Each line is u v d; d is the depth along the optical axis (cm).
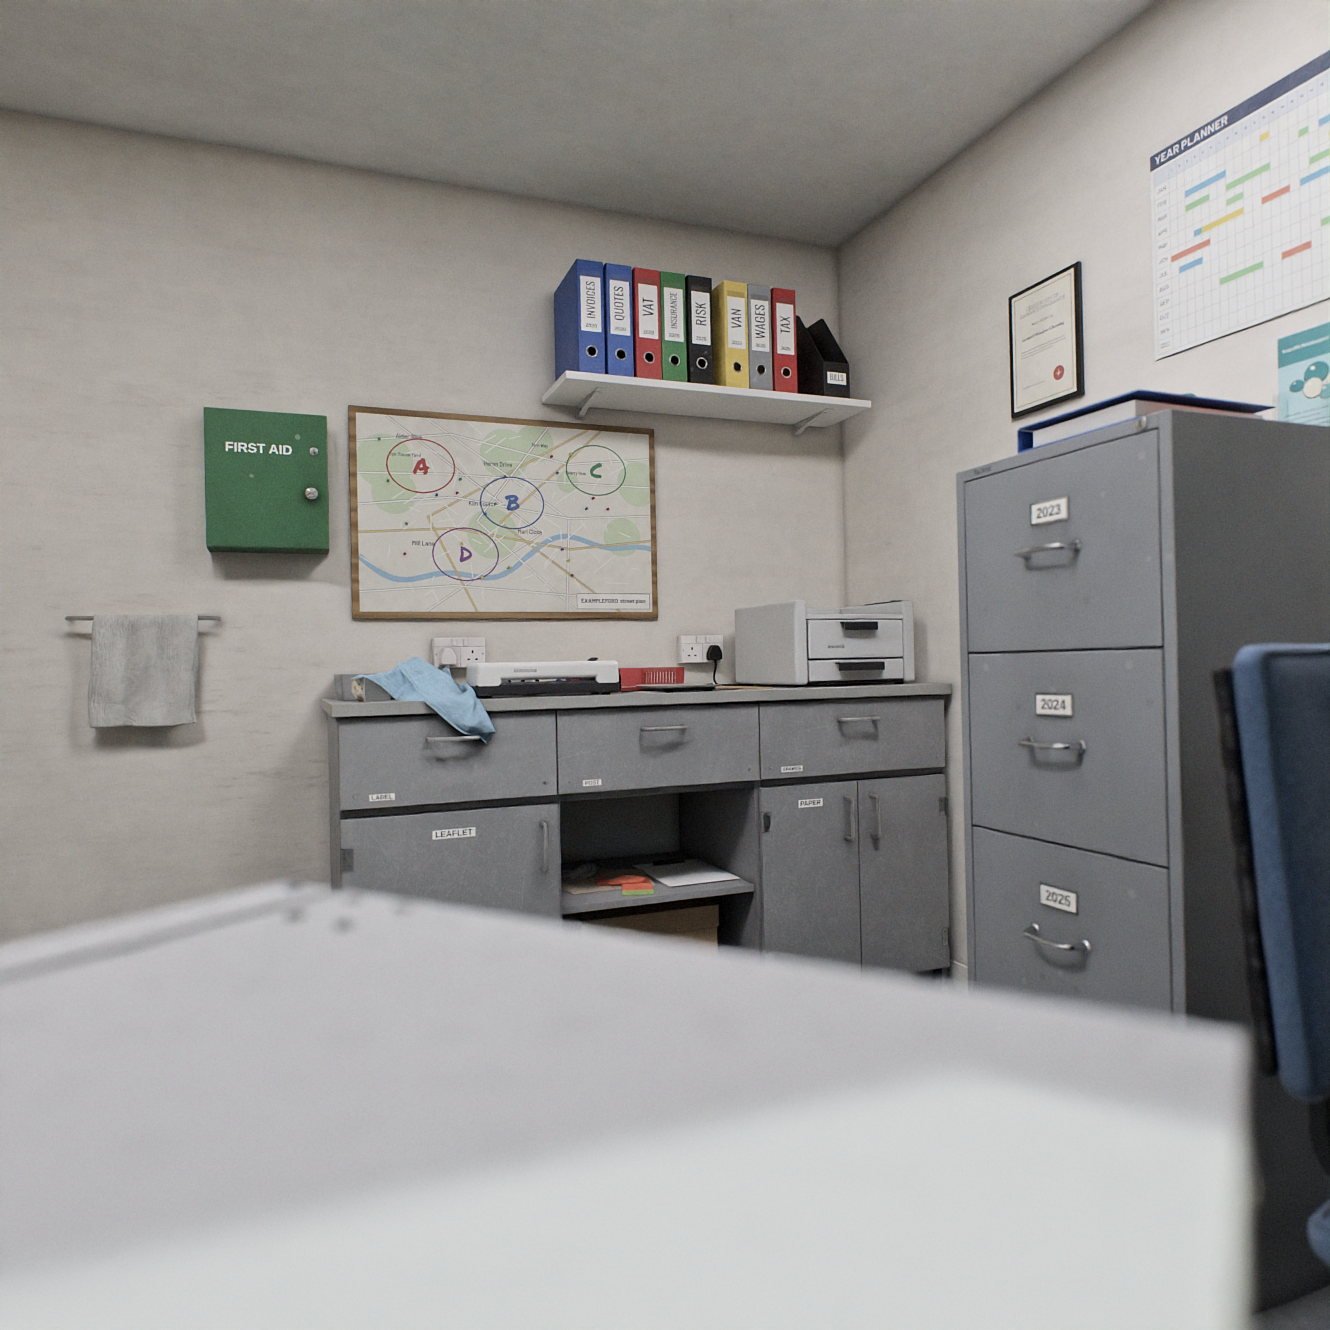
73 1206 20.4
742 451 314.8
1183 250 203.0
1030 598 161.6
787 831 255.5
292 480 251.4
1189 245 201.7
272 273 261.5
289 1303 17.1
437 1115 24.2
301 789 262.5
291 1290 17.5
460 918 43.5
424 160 266.8
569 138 257.3
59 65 222.1
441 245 278.8
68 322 243.3
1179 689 135.3
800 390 309.5
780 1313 16.6
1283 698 91.5
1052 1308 16.5
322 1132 23.5
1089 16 212.8
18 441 238.9
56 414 242.0
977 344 264.1
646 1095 25.1
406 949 38.8
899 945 268.4
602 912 253.0
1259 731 90.5
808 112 247.6
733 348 284.1
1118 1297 16.8
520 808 228.5
